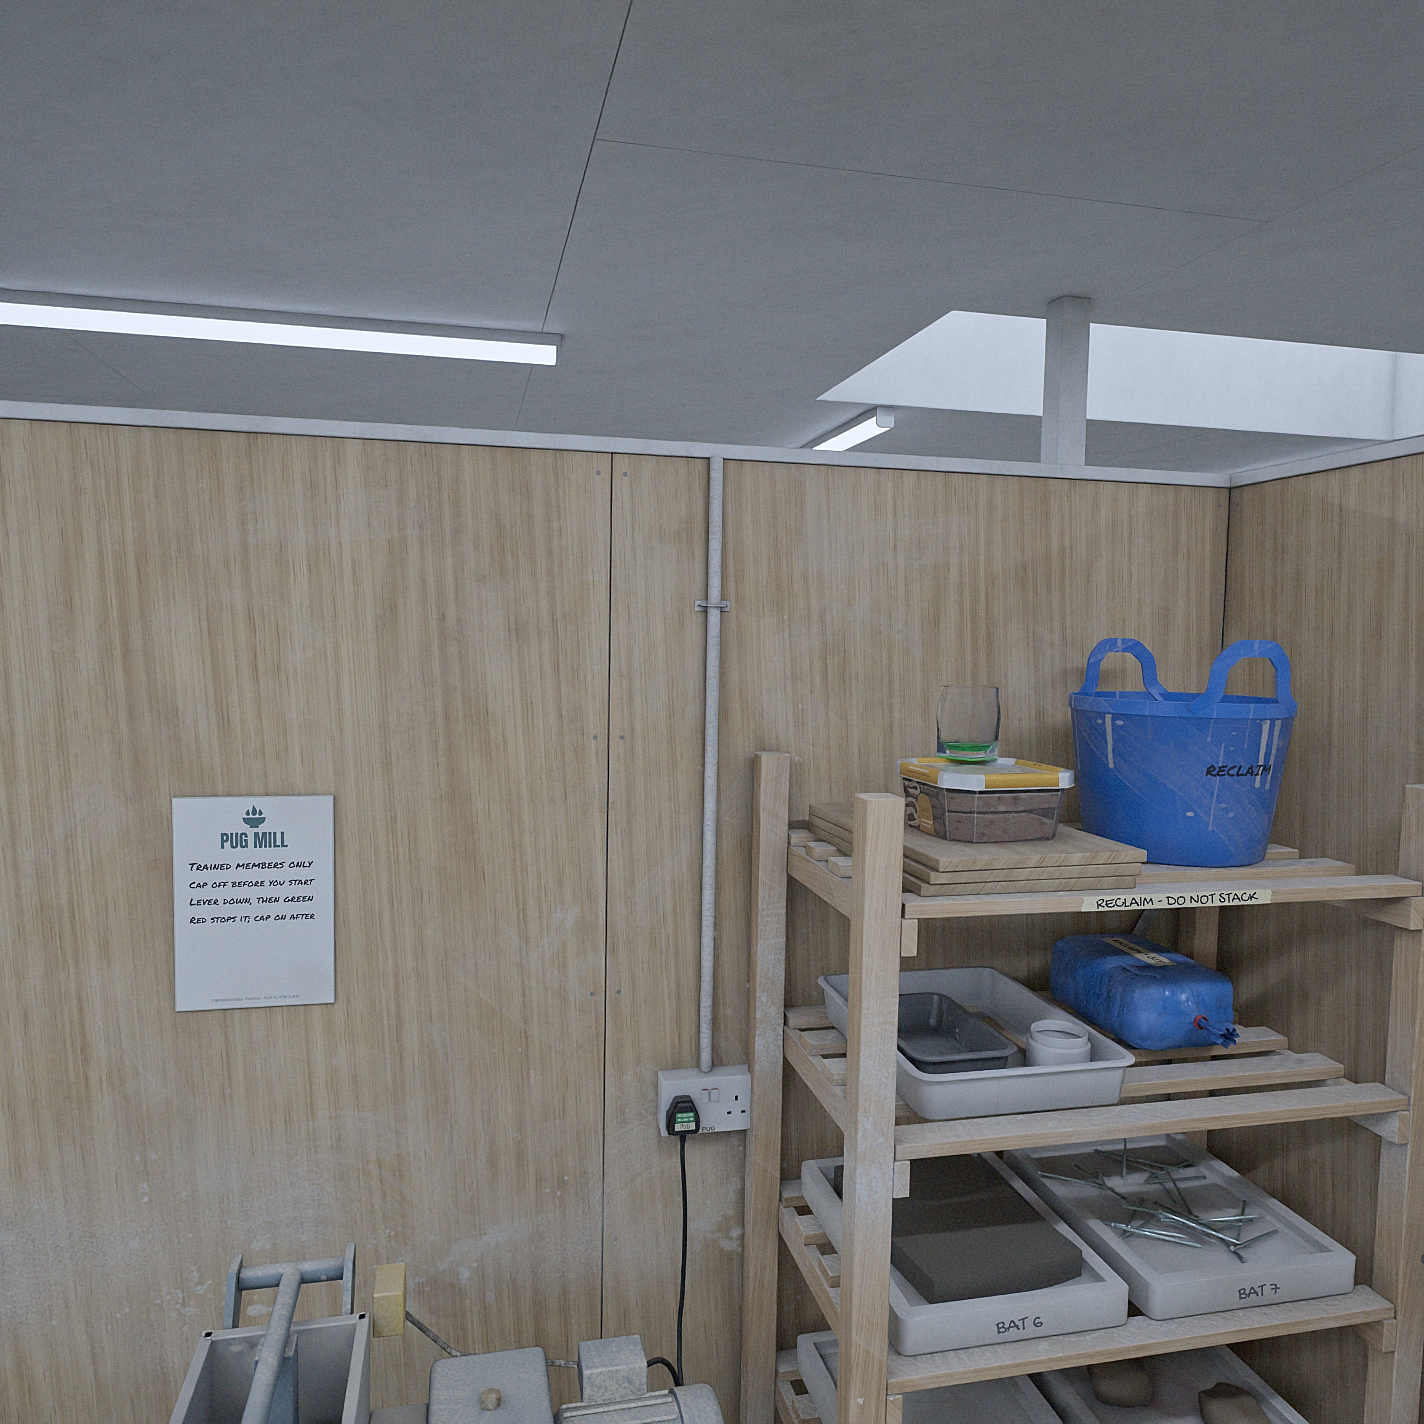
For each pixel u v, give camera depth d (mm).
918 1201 1538
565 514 1596
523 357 2753
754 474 1656
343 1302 1292
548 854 1626
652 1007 1680
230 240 2132
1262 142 1632
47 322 2508
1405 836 1414
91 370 3261
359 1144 1593
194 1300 1556
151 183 1862
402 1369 1632
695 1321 1734
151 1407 1553
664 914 1674
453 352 2714
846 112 1563
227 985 1530
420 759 1574
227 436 1484
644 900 1665
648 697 1643
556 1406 1691
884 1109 1233
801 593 1687
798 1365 1688
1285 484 1724
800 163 1735
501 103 1556
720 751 1675
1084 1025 1475
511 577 1584
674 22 1341
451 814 1589
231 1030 1541
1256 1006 1784
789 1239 1634
